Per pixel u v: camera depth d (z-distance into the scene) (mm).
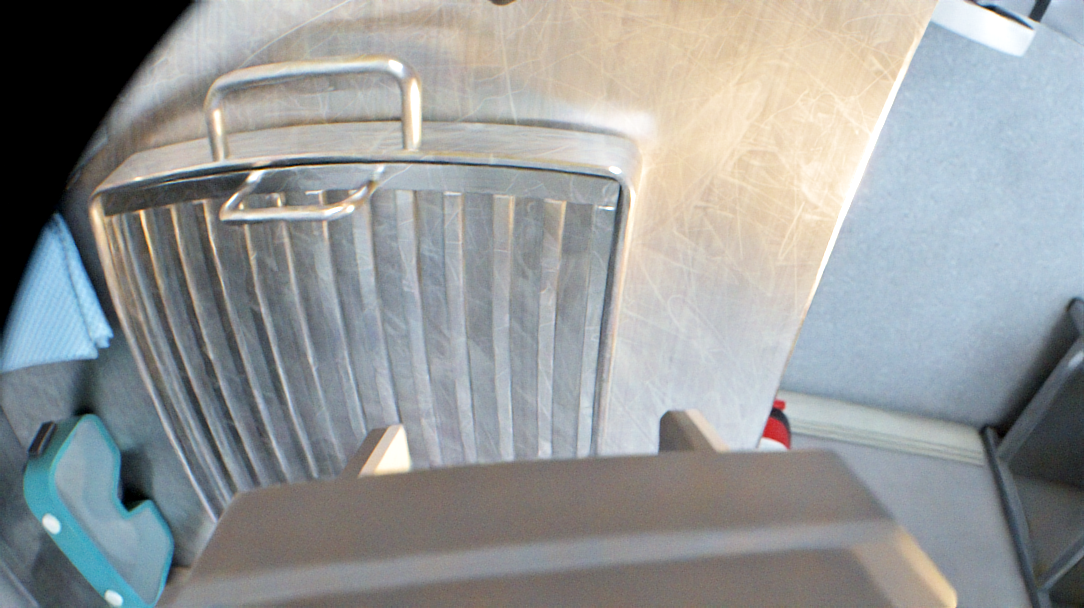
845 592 78
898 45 200
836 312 1327
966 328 1396
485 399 320
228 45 120
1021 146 1025
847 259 1217
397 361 285
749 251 276
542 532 72
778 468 95
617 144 210
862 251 1204
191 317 195
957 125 985
